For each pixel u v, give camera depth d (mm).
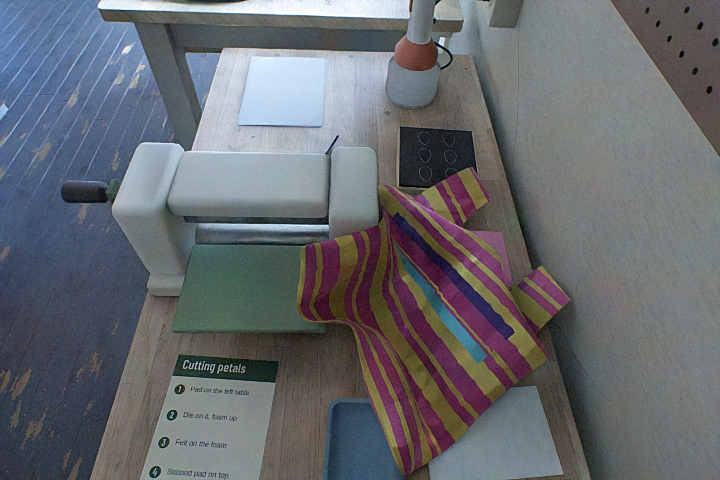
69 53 2406
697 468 394
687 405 406
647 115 465
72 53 2407
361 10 1001
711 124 356
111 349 1446
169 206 509
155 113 2143
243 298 550
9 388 1362
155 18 981
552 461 509
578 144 603
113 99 2192
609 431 525
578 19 607
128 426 515
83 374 1395
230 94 885
